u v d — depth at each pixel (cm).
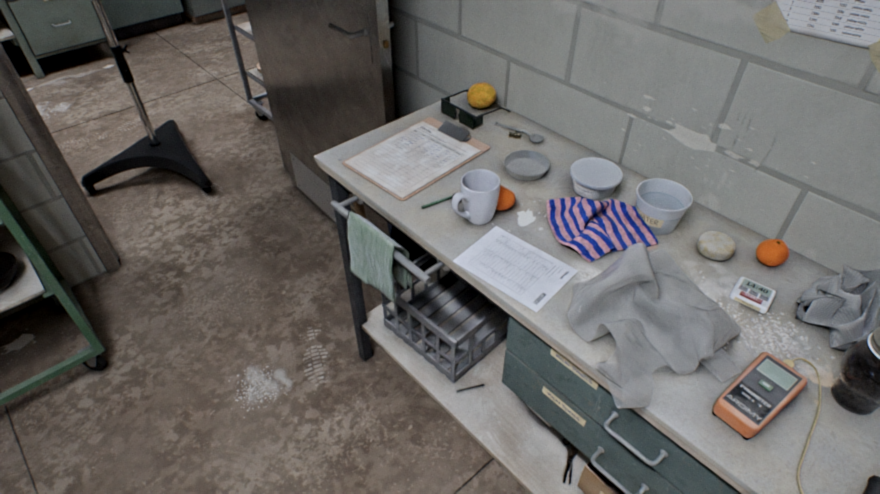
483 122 155.3
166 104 339.7
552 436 157.1
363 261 133.2
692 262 114.1
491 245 117.8
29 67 378.0
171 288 226.8
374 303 220.6
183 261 238.4
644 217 118.8
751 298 104.2
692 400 90.5
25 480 168.5
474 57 162.9
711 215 125.1
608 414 101.7
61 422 182.7
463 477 168.9
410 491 165.8
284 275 232.1
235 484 167.5
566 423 114.4
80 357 185.4
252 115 329.6
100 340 193.7
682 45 114.9
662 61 119.7
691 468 91.2
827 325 99.1
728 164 119.3
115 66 378.8
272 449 175.6
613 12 123.1
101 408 186.5
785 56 101.5
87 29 368.0
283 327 211.8
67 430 180.6
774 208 116.2
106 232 252.5
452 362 163.3
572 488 146.2
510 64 153.3
